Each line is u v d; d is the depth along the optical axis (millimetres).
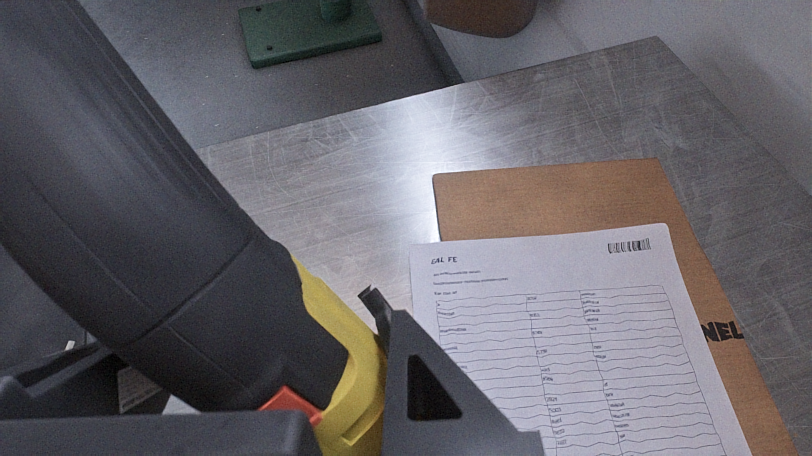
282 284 101
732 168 440
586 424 316
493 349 340
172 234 84
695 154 448
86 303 81
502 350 340
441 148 448
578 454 307
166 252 82
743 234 402
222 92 1535
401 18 1751
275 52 1575
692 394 327
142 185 83
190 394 92
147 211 82
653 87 496
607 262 378
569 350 341
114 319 82
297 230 399
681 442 311
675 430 315
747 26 529
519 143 453
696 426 317
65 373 92
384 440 88
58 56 84
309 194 418
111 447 65
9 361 334
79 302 81
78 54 87
